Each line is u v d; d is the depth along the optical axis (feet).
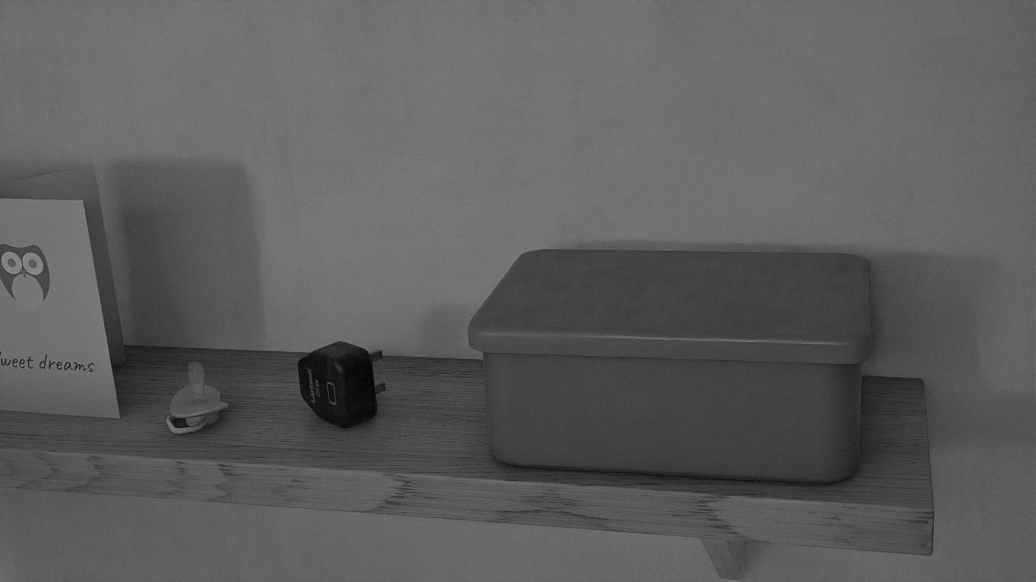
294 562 3.394
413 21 2.849
